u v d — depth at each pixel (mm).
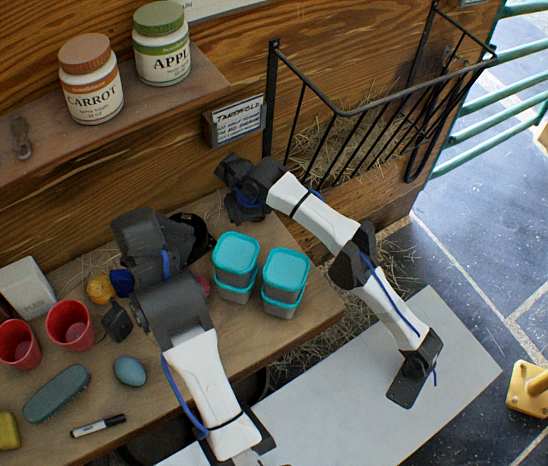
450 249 2317
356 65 1239
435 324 1207
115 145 970
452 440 1805
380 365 1137
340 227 924
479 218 2441
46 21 654
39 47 684
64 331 1037
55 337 970
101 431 938
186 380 540
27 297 984
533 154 2766
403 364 1127
